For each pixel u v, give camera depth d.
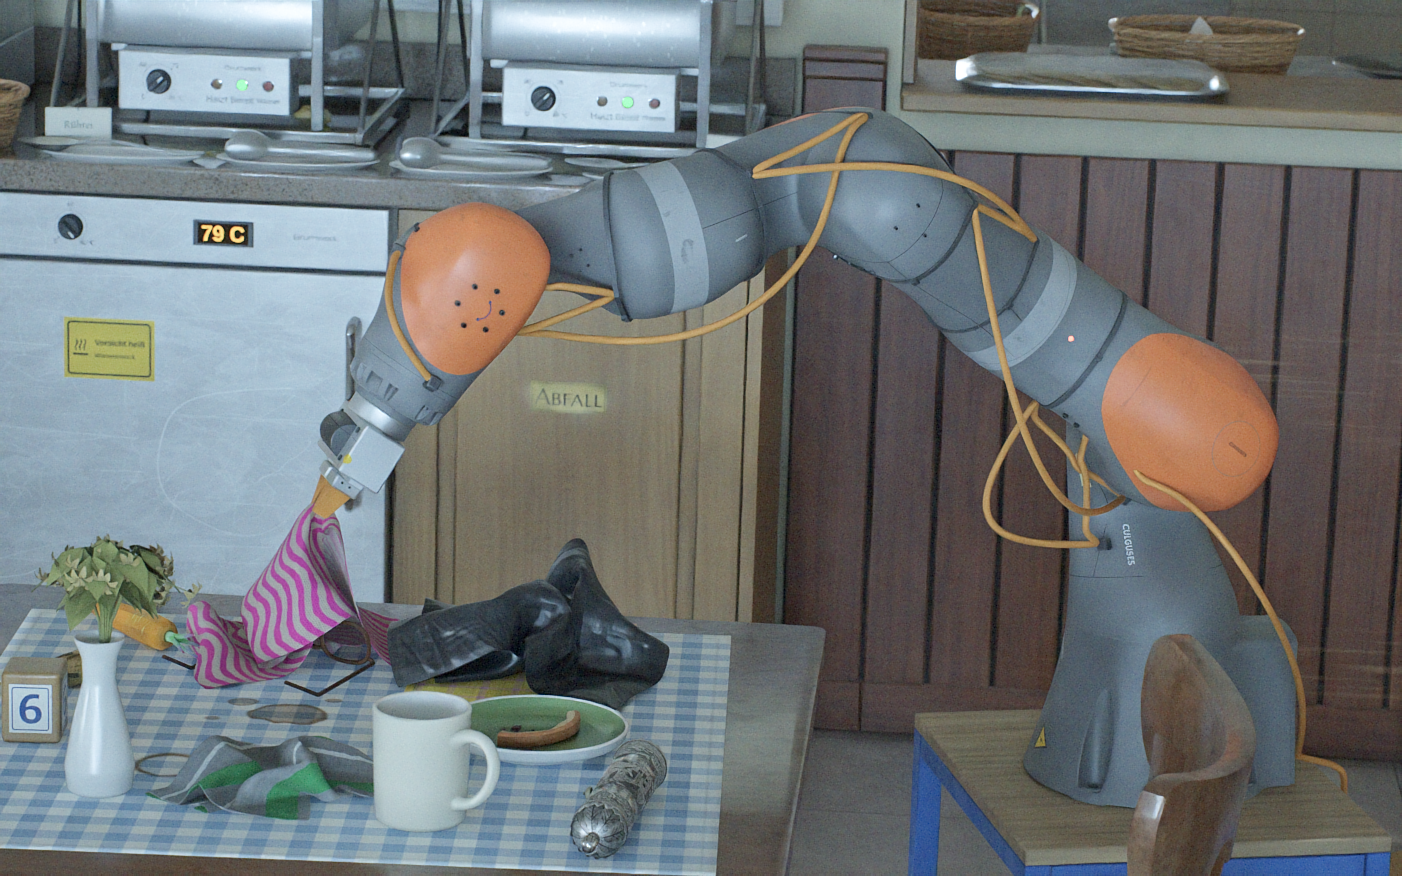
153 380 5.362
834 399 5.941
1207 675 3.578
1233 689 3.555
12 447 5.400
